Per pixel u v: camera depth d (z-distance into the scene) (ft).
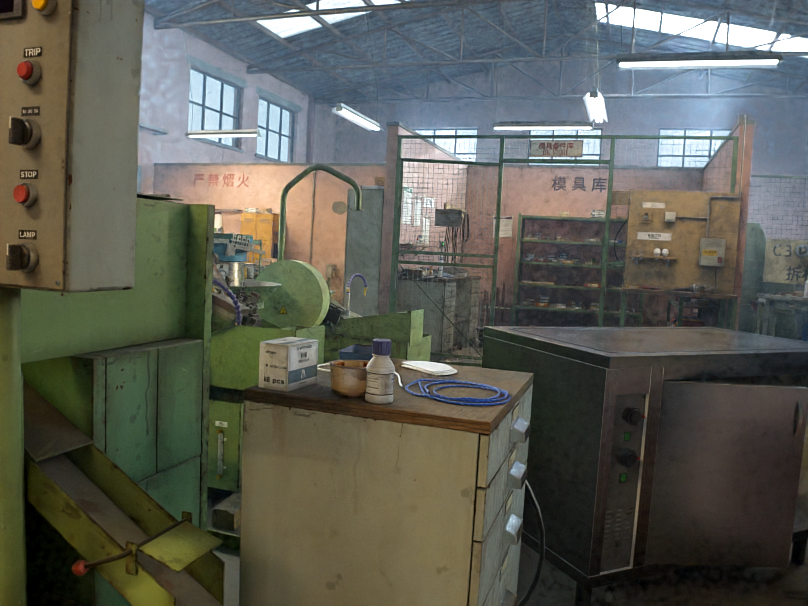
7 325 2.821
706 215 18.818
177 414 4.473
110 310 4.030
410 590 3.506
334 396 3.702
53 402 3.828
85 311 3.837
